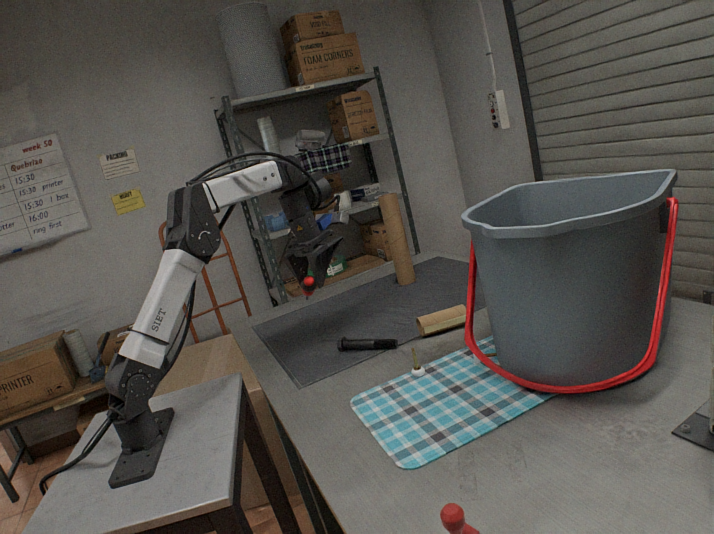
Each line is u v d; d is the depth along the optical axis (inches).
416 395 29.24
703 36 62.84
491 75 110.30
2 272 91.71
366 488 22.34
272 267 99.28
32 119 90.15
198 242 29.72
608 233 21.70
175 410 32.39
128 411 26.16
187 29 100.25
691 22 63.88
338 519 20.76
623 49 75.66
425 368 32.30
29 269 93.94
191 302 33.93
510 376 26.78
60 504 23.92
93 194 97.39
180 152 103.73
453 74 123.02
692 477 17.34
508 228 22.73
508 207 33.99
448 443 23.92
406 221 130.57
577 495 18.45
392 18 120.17
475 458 22.46
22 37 86.81
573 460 20.45
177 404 33.27
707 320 28.26
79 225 96.78
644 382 24.32
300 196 37.25
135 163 100.06
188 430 29.20
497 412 25.36
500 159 117.84
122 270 102.09
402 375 32.17
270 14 107.25
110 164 97.93
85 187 96.51
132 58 96.52
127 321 103.99
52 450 100.03
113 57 94.90
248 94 95.69
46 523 22.42
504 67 105.52
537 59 93.68
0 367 80.29
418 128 128.01
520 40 95.99
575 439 21.74
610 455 20.04
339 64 100.84
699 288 77.12
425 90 127.26
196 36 101.28
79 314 99.44
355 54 101.79
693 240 75.61
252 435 36.38
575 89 87.92
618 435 21.10
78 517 22.51
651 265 23.19
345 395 31.72
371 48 119.00
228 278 112.39
